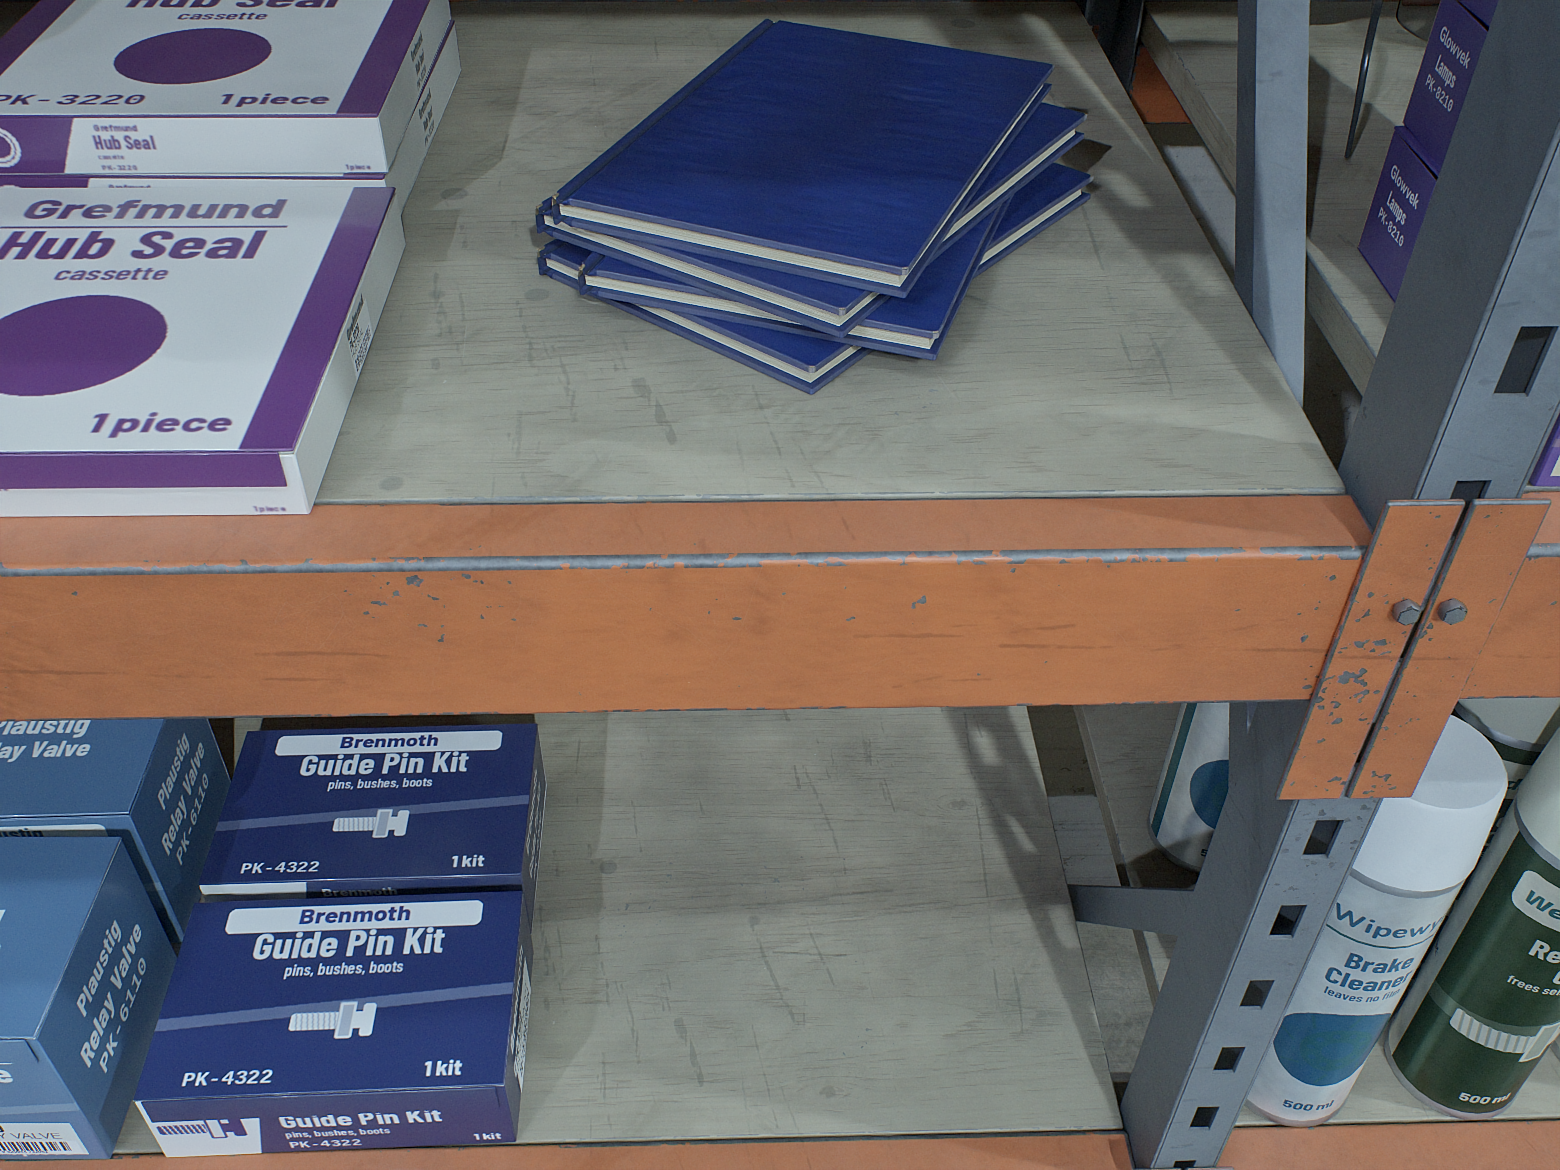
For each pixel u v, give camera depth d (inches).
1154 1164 26.10
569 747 34.96
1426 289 15.40
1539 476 17.14
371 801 30.79
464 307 20.28
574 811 33.43
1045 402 18.59
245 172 21.28
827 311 18.12
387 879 29.30
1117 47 31.57
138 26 23.29
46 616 16.32
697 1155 27.06
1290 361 21.19
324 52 22.51
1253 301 21.11
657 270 19.27
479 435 17.90
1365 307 20.53
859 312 18.41
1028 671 17.42
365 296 19.20
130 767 28.56
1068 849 51.55
